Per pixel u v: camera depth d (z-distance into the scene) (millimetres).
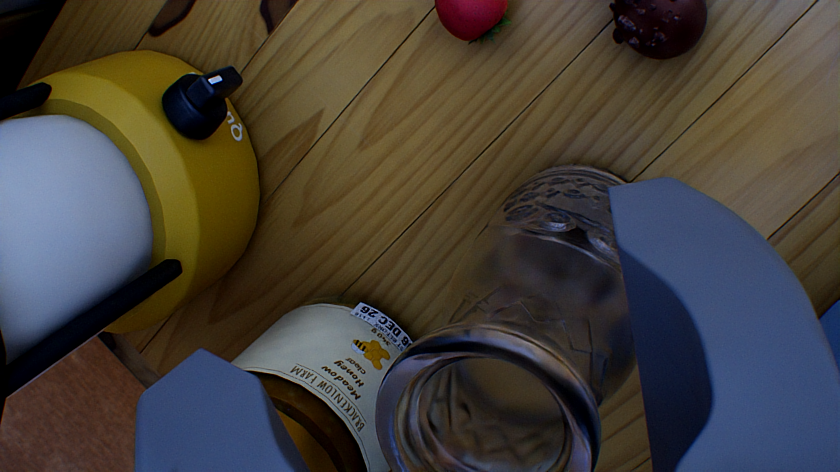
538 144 334
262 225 391
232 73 337
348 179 368
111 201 308
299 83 362
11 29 399
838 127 287
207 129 336
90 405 478
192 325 424
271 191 383
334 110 360
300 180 376
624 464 363
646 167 321
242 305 409
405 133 352
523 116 332
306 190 377
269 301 402
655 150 317
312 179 374
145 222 329
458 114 342
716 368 112
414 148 353
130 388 504
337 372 332
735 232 137
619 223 152
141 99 332
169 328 430
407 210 363
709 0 292
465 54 333
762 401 105
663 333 141
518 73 327
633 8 279
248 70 368
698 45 298
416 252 367
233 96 375
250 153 371
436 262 365
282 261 393
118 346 496
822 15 277
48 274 277
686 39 279
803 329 112
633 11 279
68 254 286
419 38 337
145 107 330
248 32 363
